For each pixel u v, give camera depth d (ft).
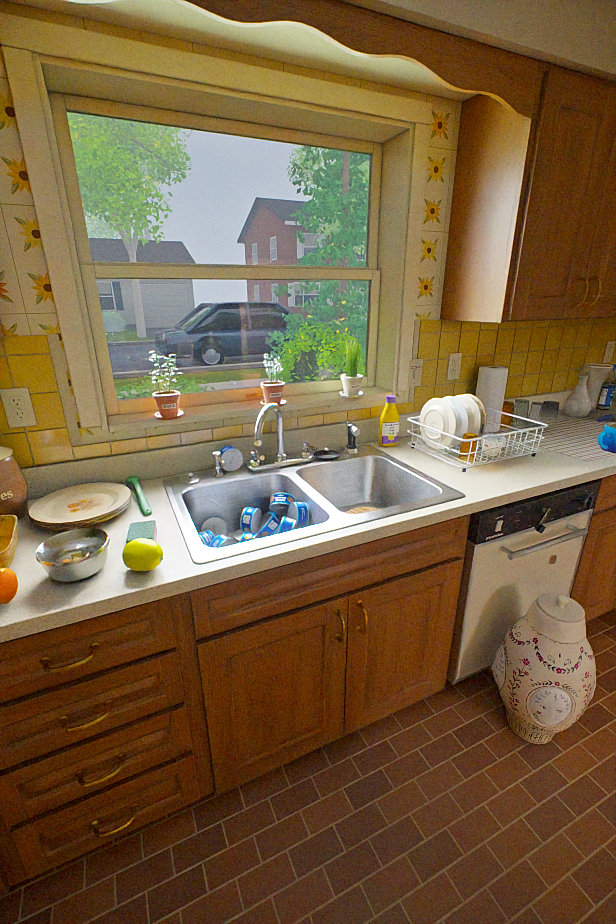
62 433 4.286
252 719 4.014
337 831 4.156
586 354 7.300
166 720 3.578
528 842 4.055
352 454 5.420
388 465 5.238
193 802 4.410
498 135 4.579
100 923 3.561
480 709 5.366
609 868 3.865
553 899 3.671
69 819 3.491
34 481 4.285
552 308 5.129
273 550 3.398
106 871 3.885
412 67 4.172
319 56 3.963
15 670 2.890
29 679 2.950
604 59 4.234
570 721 4.527
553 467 4.972
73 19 3.376
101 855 3.998
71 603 2.830
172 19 3.415
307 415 5.420
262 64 4.002
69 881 3.821
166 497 4.332
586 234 4.967
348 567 3.895
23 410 4.058
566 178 4.584
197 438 4.891
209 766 4.056
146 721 3.496
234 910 3.628
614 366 7.178
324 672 4.229
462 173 5.080
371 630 4.345
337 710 4.505
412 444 5.631
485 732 5.083
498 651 4.962
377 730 5.121
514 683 4.663
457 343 6.036
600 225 5.014
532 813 4.282
